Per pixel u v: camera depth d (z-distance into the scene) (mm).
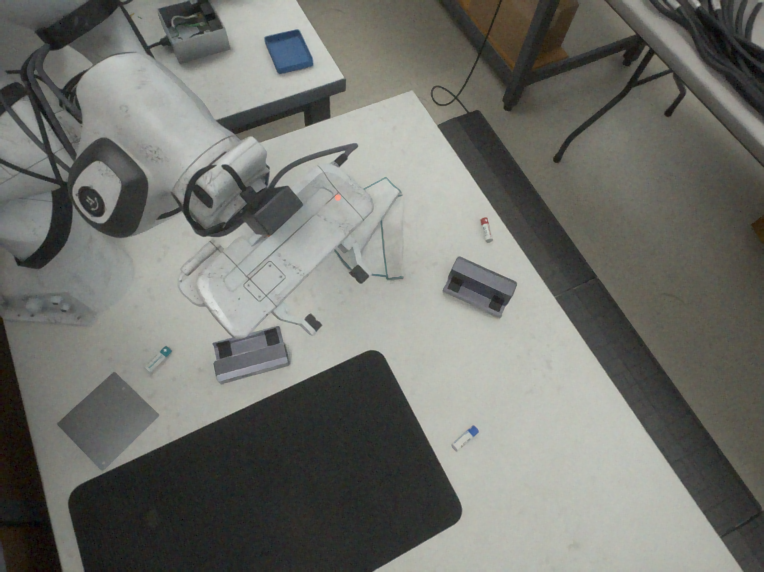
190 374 887
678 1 1499
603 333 1870
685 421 1754
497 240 1029
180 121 486
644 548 813
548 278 1958
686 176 2210
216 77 1111
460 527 811
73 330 908
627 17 1541
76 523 783
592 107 2343
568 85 2391
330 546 788
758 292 1997
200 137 491
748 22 1483
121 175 497
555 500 835
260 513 802
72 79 1080
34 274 820
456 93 2335
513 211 2068
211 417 860
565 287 1940
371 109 1150
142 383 876
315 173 533
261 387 884
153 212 543
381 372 903
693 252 2056
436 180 1081
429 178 1082
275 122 2212
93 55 576
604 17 2594
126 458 827
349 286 971
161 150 488
